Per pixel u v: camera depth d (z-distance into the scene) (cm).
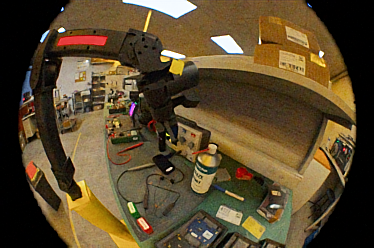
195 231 17.1
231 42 214.8
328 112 10.4
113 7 63.5
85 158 104.3
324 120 14.2
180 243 13.5
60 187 8.5
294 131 29.0
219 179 35.2
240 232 16.0
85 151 116.9
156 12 114.9
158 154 43.3
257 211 21.3
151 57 13.2
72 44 5.4
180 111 84.4
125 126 65.5
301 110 25.2
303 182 48.6
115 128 60.3
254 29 119.0
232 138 53.5
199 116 70.3
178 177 36.3
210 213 23.4
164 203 25.3
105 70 306.3
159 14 123.0
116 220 28.4
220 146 55.3
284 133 33.0
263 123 40.6
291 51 11.7
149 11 105.3
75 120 174.4
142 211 21.0
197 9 106.0
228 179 36.2
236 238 14.1
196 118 72.6
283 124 33.0
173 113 26.0
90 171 89.3
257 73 18.2
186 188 31.9
